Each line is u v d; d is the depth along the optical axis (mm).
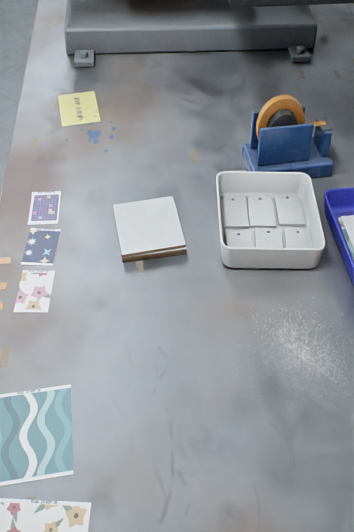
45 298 848
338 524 651
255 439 714
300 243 918
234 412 737
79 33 1263
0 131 2633
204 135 1108
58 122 1126
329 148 1025
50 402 740
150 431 718
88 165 1045
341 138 1110
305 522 651
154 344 801
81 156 1061
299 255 872
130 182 1017
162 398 748
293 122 988
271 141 991
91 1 1342
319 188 1016
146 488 673
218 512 657
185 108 1164
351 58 1301
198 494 669
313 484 679
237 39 1295
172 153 1071
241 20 1297
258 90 1211
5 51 3082
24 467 685
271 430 722
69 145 1081
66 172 1031
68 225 946
